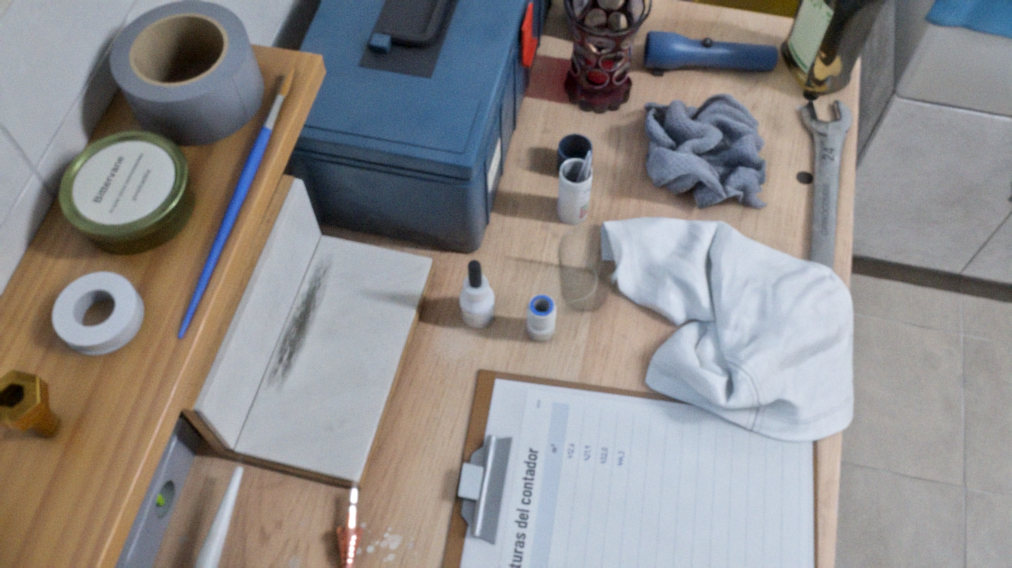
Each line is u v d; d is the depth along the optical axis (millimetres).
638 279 904
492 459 816
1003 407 1778
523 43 908
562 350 879
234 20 634
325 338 866
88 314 575
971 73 1367
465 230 893
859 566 1631
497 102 864
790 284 861
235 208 606
